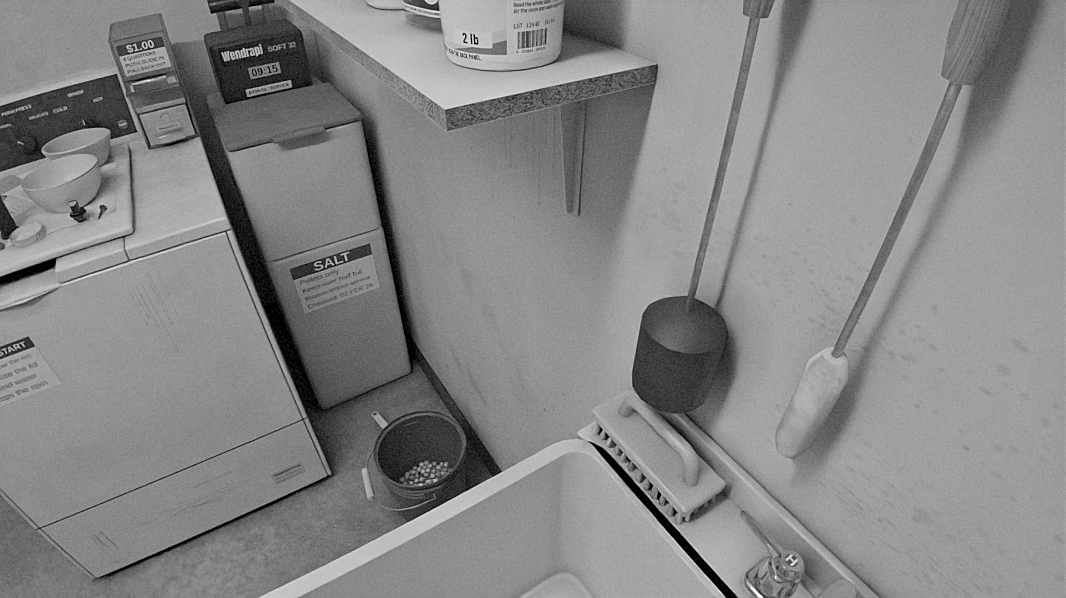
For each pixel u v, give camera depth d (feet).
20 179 3.634
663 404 1.853
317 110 4.380
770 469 1.897
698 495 1.954
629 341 2.394
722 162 1.421
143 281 3.231
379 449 4.651
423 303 5.250
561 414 3.319
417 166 4.003
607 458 2.232
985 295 1.108
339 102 4.514
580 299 2.633
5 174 3.818
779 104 1.393
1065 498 1.054
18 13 3.848
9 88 4.094
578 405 3.068
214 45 4.312
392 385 6.139
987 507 1.235
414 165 4.053
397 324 5.729
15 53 3.990
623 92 1.880
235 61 4.452
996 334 1.111
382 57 1.730
